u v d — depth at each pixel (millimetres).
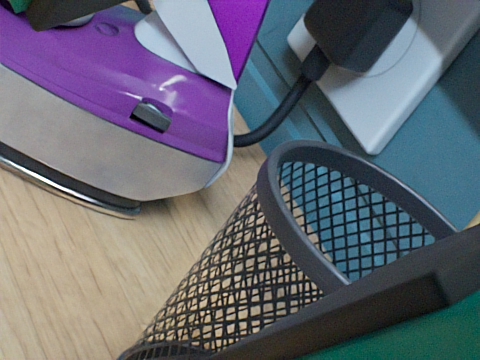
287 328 79
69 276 426
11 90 437
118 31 467
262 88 613
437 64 519
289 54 602
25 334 389
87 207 466
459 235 88
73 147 450
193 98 462
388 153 543
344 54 529
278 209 327
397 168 537
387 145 544
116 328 418
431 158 524
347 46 527
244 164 570
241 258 336
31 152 449
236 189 546
